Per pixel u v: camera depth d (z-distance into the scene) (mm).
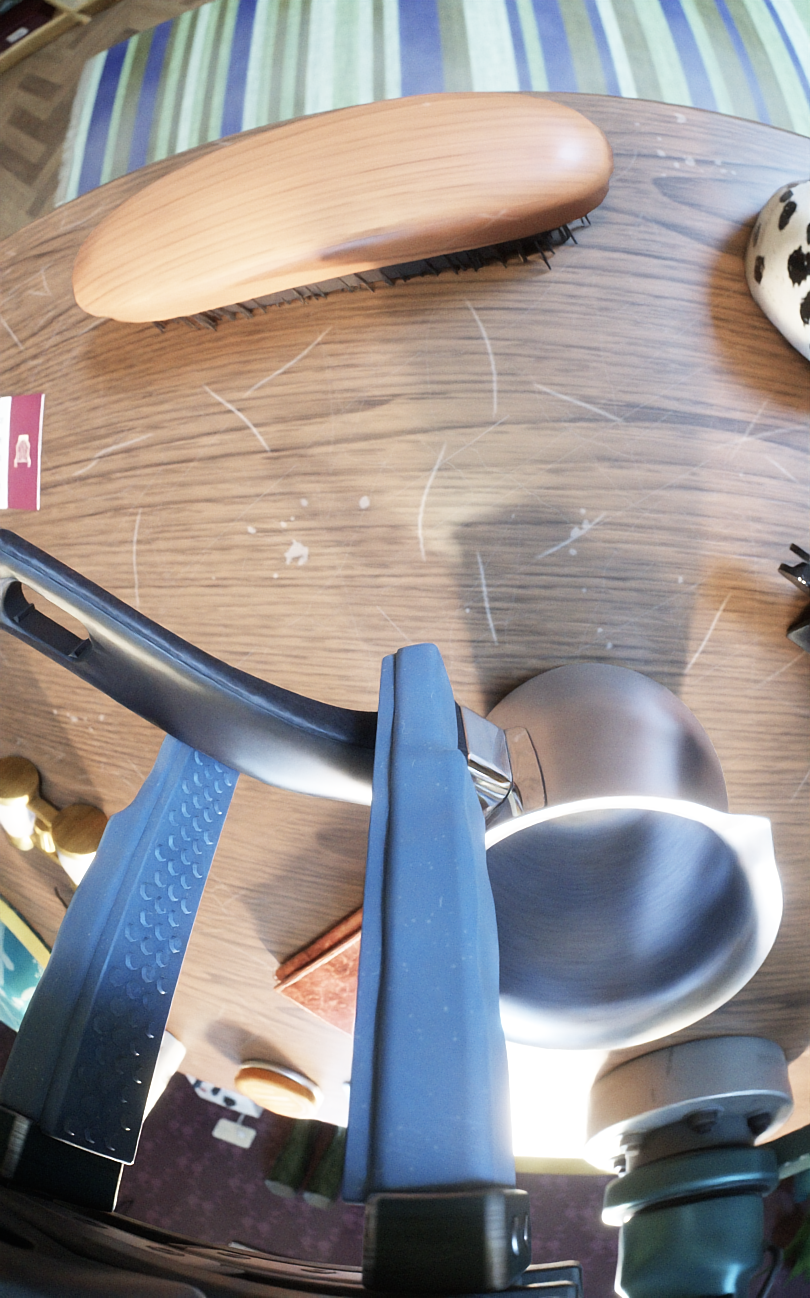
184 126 860
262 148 115
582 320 155
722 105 572
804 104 486
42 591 87
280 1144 1347
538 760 132
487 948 60
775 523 158
